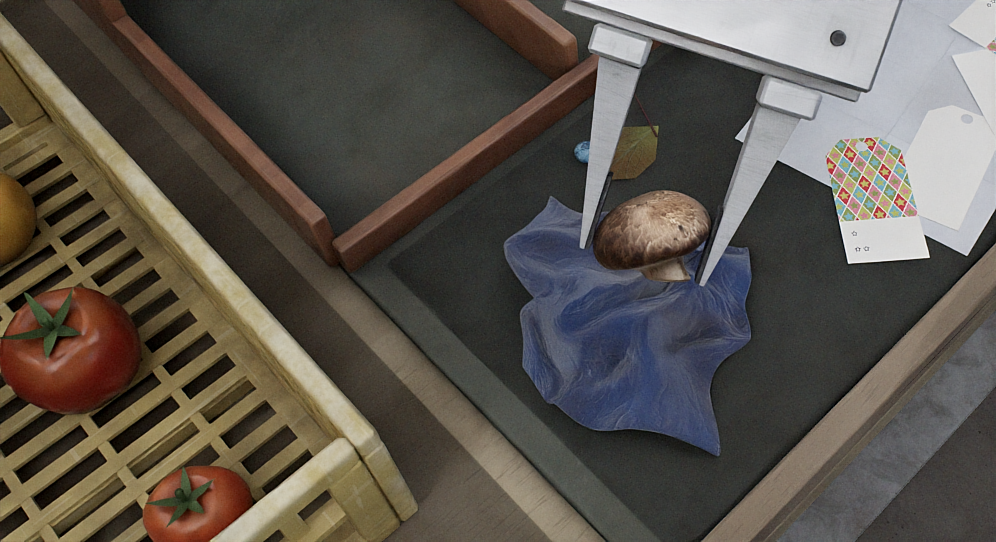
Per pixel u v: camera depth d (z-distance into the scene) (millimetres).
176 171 733
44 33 808
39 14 819
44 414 634
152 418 631
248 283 682
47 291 665
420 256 682
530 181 714
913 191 704
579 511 590
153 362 636
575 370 608
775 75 431
